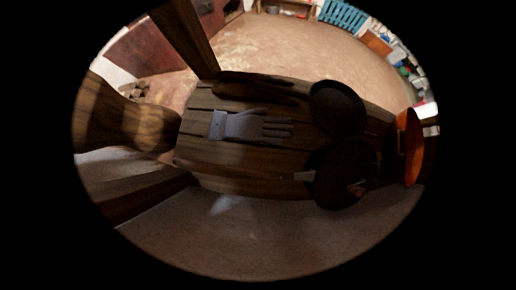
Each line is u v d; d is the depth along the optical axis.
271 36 0.706
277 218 0.229
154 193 0.144
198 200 0.270
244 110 0.334
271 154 0.314
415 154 0.199
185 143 0.320
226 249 0.092
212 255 0.068
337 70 0.638
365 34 0.634
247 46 0.675
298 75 0.622
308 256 0.065
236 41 0.692
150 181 0.155
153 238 0.056
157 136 0.392
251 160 0.312
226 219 0.203
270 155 0.314
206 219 0.184
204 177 0.304
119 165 0.256
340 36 0.776
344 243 0.073
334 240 0.097
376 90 0.619
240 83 0.293
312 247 0.092
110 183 0.071
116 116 0.183
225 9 0.694
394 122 0.240
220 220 0.193
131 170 0.279
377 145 0.311
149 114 0.350
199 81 0.355
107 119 0.145
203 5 0.258
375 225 0.085
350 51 0.706
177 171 0.269
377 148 0.309
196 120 0.331
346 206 0.187
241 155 0.314
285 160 0.311
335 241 0.092
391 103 0.602
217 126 0.309
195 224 0.152
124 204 0.063
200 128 0.327
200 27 0.140
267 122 0.328
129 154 0.437
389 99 0.609
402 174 0.151
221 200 0.305
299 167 0.307
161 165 0.484
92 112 0.082
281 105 0.336
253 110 0.316
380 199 0.220
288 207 0.298
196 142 0.321
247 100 0.339
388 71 0.695
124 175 0.215
